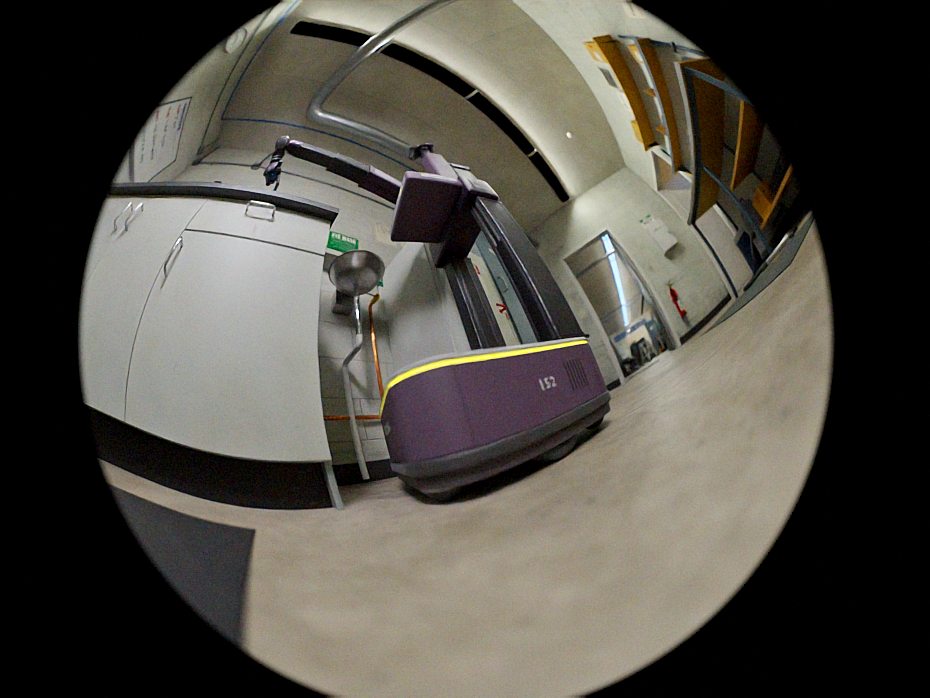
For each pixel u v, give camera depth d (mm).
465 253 1112
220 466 186
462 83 1136
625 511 92
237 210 360
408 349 1241
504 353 435
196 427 154
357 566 103
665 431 184
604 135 1747
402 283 1373
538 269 669
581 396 447
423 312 1191
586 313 2950
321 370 983
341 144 1554
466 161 2275
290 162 1324
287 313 438
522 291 659
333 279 1038
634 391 873
